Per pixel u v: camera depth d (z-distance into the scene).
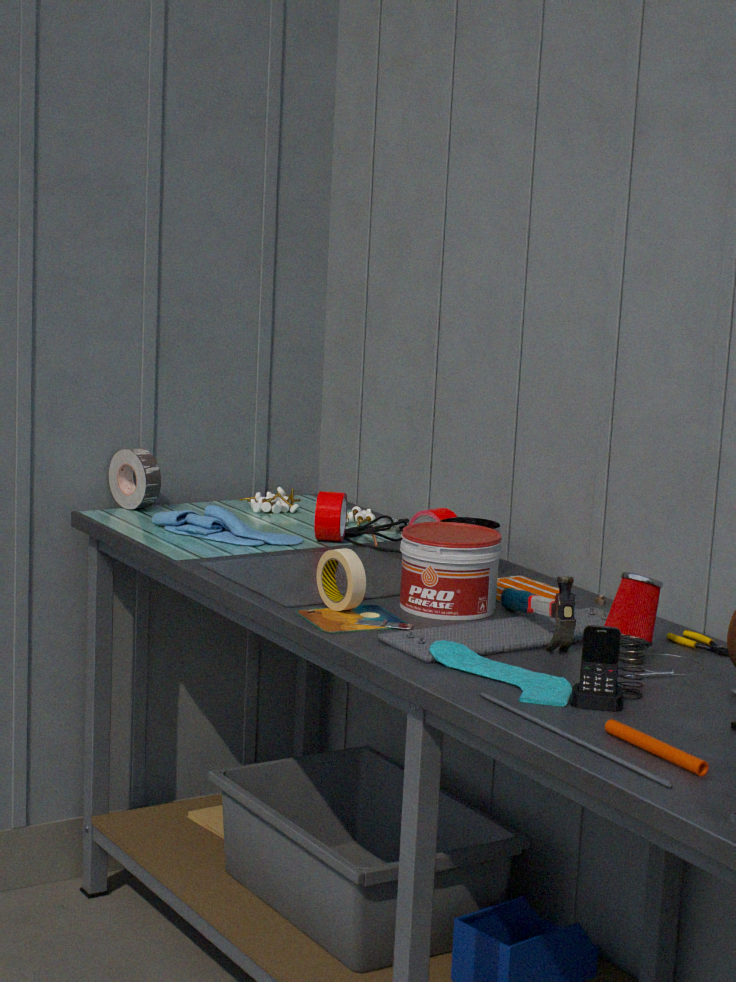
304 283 4.269
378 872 3.321
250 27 4.067
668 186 3.264
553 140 3.537
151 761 4.293
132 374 4.074
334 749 4.410
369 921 3.359
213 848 3.941
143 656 4.219
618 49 3.357
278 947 3.476
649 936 3.307
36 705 4.102
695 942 3.331
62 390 3.990
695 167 3.201
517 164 3.641
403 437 4.061
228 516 3.805
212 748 4.378
